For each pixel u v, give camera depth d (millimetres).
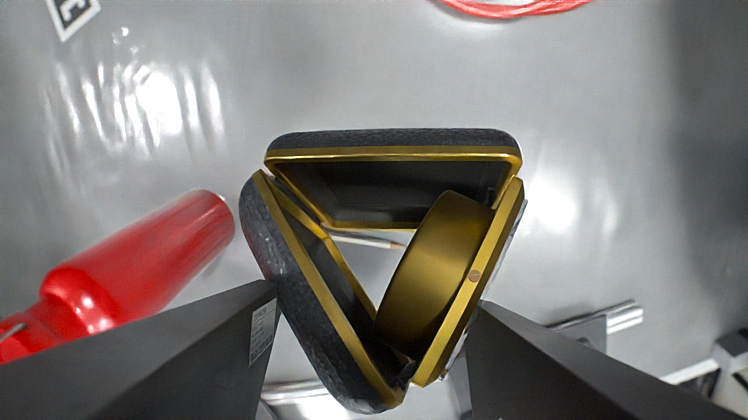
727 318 338
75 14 280
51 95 313
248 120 308
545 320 354
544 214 314
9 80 310
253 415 72
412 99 291
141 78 301
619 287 334
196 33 283
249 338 68
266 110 303
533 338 61
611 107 275
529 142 293
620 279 331
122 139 324
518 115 287
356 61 284
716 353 348
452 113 292
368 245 340
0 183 361
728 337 343
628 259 322
